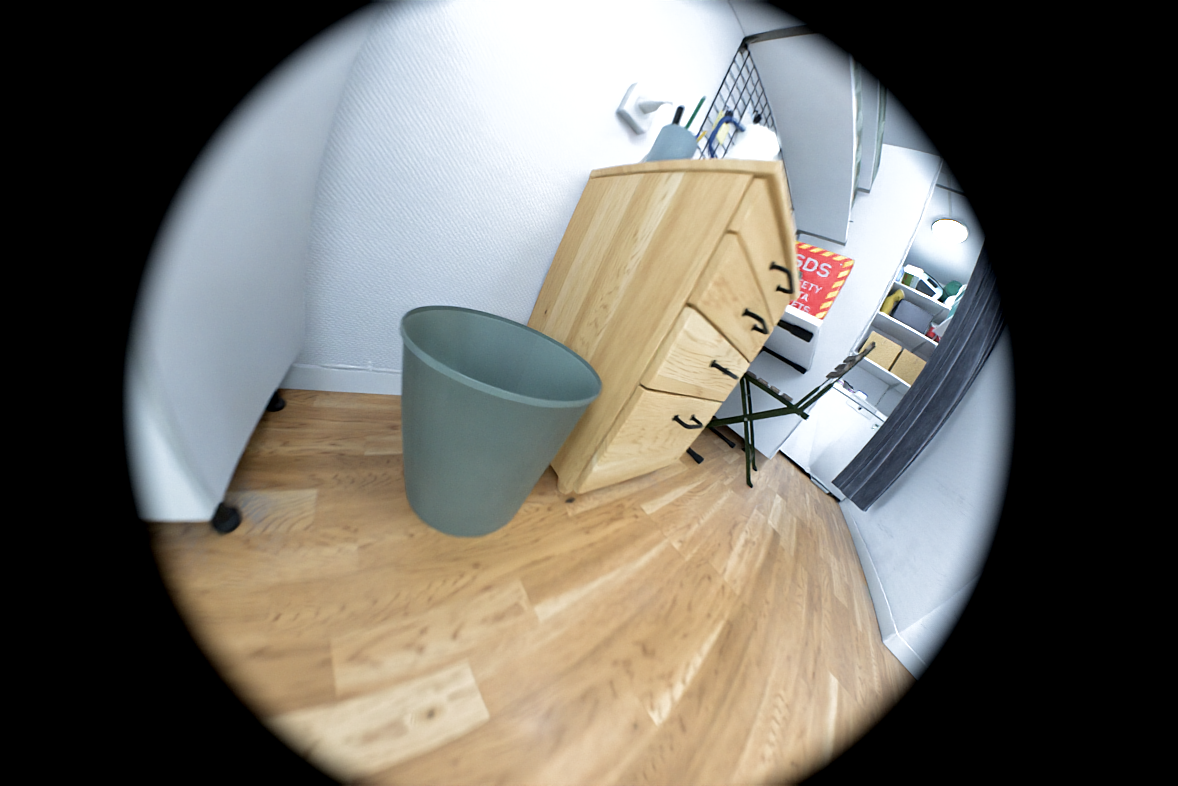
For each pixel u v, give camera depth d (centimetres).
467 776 10.7
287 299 25.4
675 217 30.3
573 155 41.8
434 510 29.6
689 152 32.4
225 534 15.7
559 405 22.4
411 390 22.1
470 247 44.4
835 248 97.7
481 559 32.2
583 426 43.2
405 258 39.1
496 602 27.9
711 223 26.4
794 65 31.2
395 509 32.1
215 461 12.5
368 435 40.2
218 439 13.1
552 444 27.7
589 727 18.0
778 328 80.7
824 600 48.6
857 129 38.4
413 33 16.4
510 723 16.4
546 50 25.7
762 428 133.1
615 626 30.6
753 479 108.3
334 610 18.1
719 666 28.1
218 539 14.8
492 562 32.5
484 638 23.5
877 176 70.5
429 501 28.9
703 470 91.7
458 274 46.4
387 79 19.7
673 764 15.0
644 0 21.7
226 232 10.2
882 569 62.1
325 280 33.1
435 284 45.1
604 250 41.1
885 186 68.7
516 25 20.9
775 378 128.4
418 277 42.5
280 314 24.1
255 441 26.3
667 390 37.7
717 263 26.3
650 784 12.8
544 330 54.5
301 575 18.6
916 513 63.4
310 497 26.1
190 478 9.3
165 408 7.3
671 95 39.5
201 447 10.7
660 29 27.2
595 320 42.2
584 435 42.9
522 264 52.3
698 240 27.9
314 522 24.1
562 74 29.8
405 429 25.9
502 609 27.4
